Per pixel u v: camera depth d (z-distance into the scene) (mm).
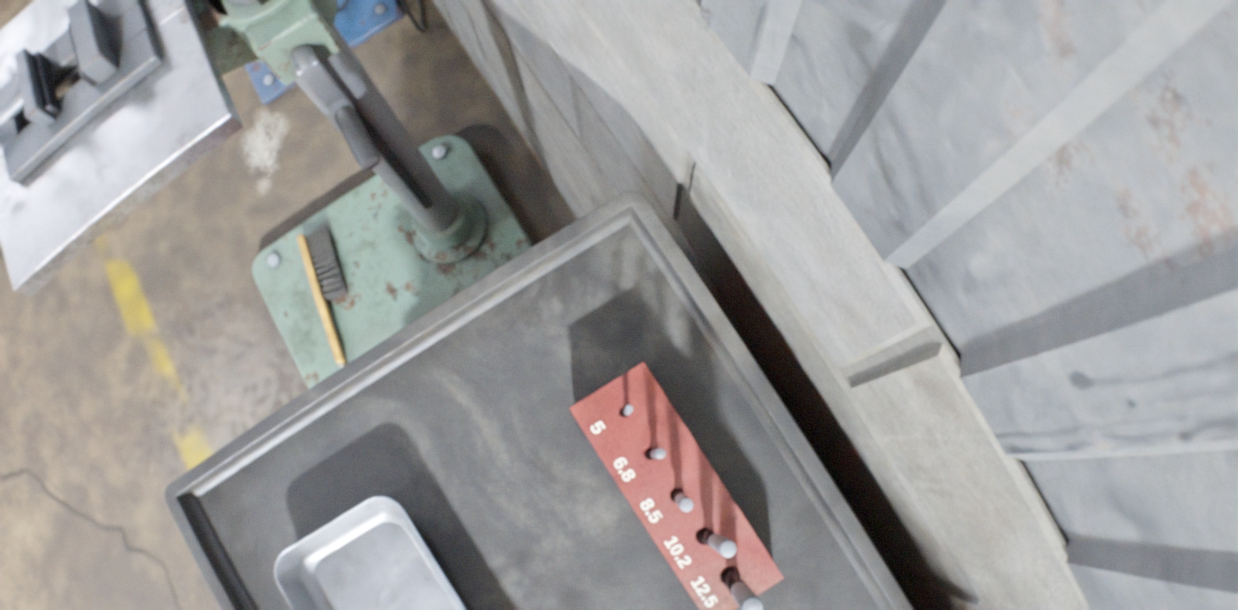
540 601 587
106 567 1532
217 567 584
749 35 373
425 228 1486
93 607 1516
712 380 613
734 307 773
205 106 628
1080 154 216
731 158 518
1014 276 294
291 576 570
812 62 349
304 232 1598
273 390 1594
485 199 1600
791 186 449
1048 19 184
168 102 631
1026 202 259
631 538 594
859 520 792
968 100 244
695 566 545
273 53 697
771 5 333
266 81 1683
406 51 1716
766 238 551
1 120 598
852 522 573
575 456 605
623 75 640
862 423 589
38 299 1643
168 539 1543
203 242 1653
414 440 609
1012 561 437
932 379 414
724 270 722
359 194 1608
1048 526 371
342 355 1529
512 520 598
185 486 586
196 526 590
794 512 595
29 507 1557
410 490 603
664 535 550
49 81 611
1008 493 393
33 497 1561
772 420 594
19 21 658
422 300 1568
